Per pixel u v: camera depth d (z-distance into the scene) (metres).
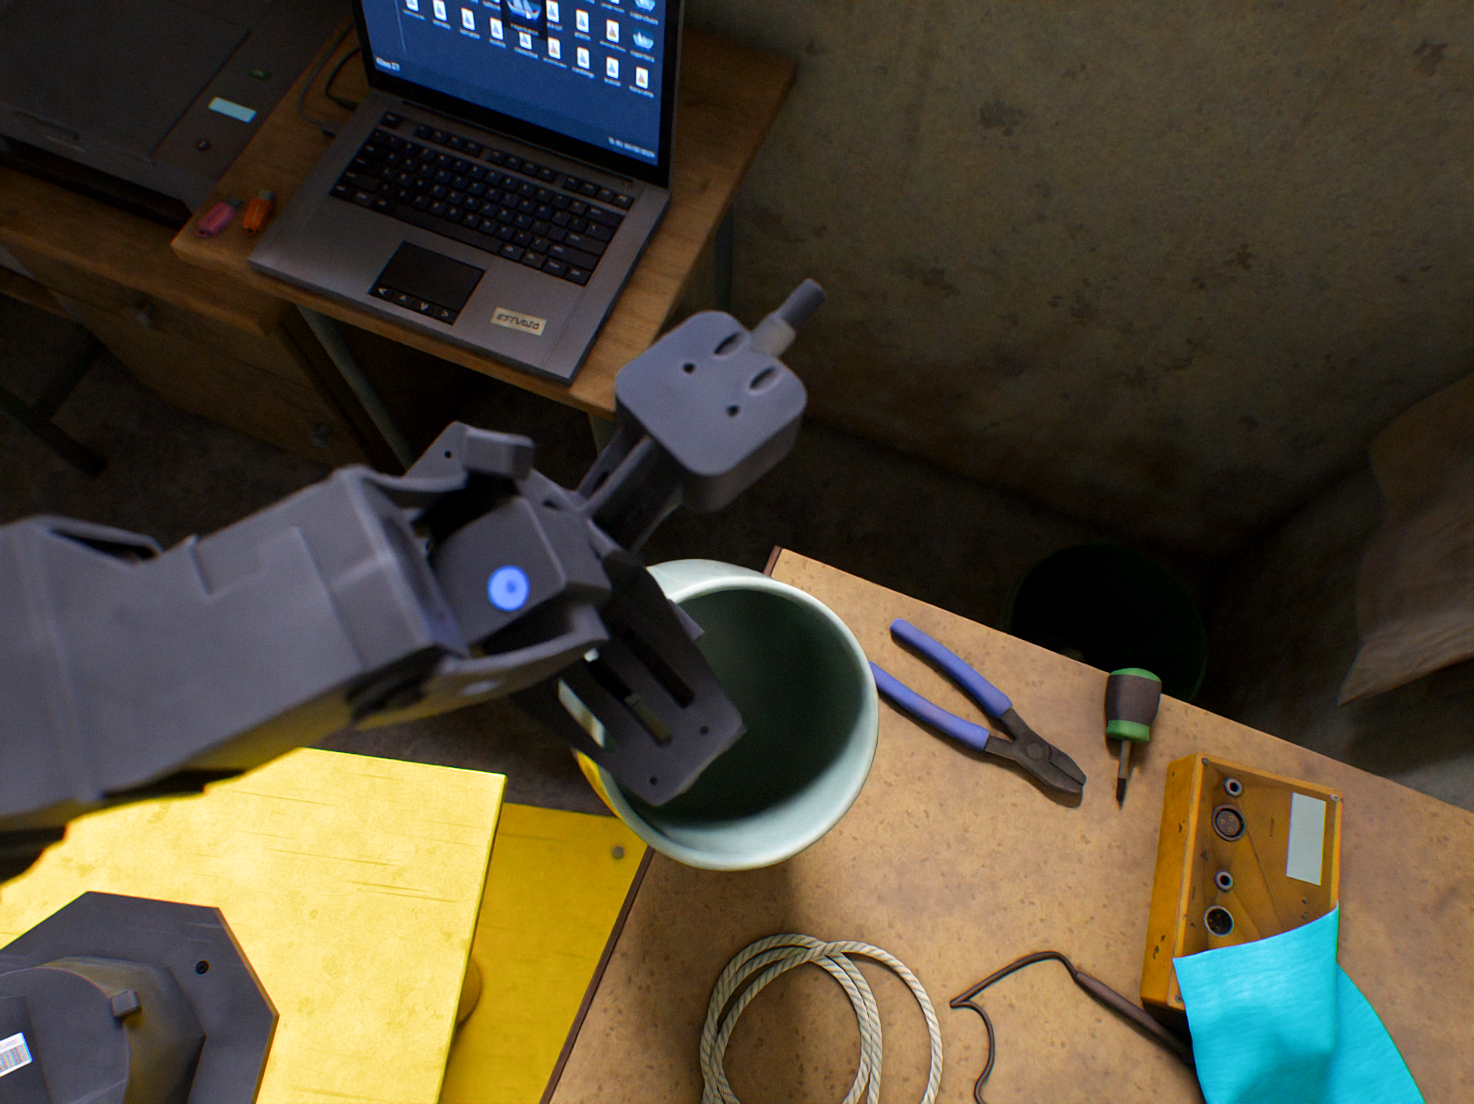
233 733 0.192
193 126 0.980
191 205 1.025
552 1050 1.307
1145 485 1.477
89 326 1.355
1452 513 0.863
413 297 0.865
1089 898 0.628
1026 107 0.967
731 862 0.413
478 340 0.852
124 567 0.197
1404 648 0.868
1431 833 0.653
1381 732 0.993
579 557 0.263
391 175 0.911
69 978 0.527
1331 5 0.779
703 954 0.606
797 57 1.017
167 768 0.191
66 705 0.191
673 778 0.304
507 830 1.405
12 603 0.196
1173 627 1.316
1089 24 0.867
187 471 1.594
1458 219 0.902
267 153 0.935
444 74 0.899
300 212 0.892
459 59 0.880
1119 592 1.382
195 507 1.573
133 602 0.196
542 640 0.252
